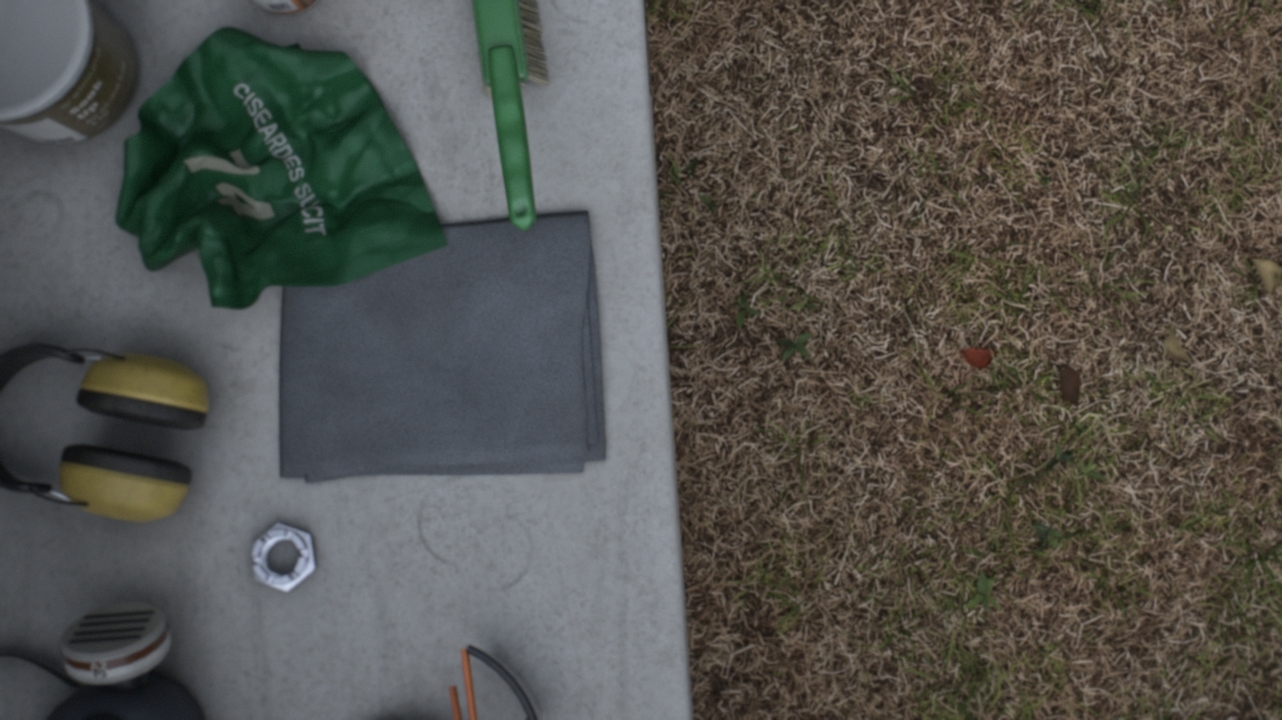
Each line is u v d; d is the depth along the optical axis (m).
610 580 1.490
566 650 1.479
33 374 1.522
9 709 1.469
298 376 1.510
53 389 1.519
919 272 2.293
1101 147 2.322
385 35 1.579
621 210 1.550
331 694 1.472
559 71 1.573
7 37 1.442
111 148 1.560
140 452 1.509
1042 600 2.214
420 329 1.519
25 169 1.556
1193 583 2.219
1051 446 2.250
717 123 2.330
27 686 1.472
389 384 1.508
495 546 1.495
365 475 1.505
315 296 1.521
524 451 1.496
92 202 1.550
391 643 1.480
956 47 2.348
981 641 2.206
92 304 1.533
